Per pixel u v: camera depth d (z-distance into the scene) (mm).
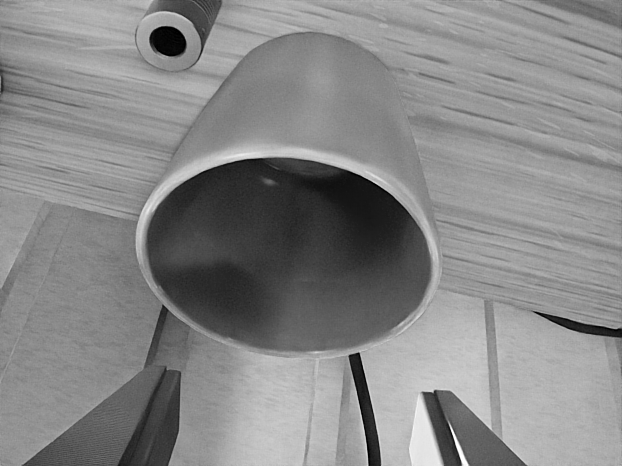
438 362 390
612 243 352
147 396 84
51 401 325
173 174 221
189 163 218
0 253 373
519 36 275
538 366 404
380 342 271
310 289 299
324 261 306
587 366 412
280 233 315
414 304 257
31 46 301
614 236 348
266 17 282
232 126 224
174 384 91
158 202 227
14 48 303
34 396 324
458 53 284
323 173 330
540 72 286
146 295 378
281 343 286
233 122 226
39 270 381
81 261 383
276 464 330
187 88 311
